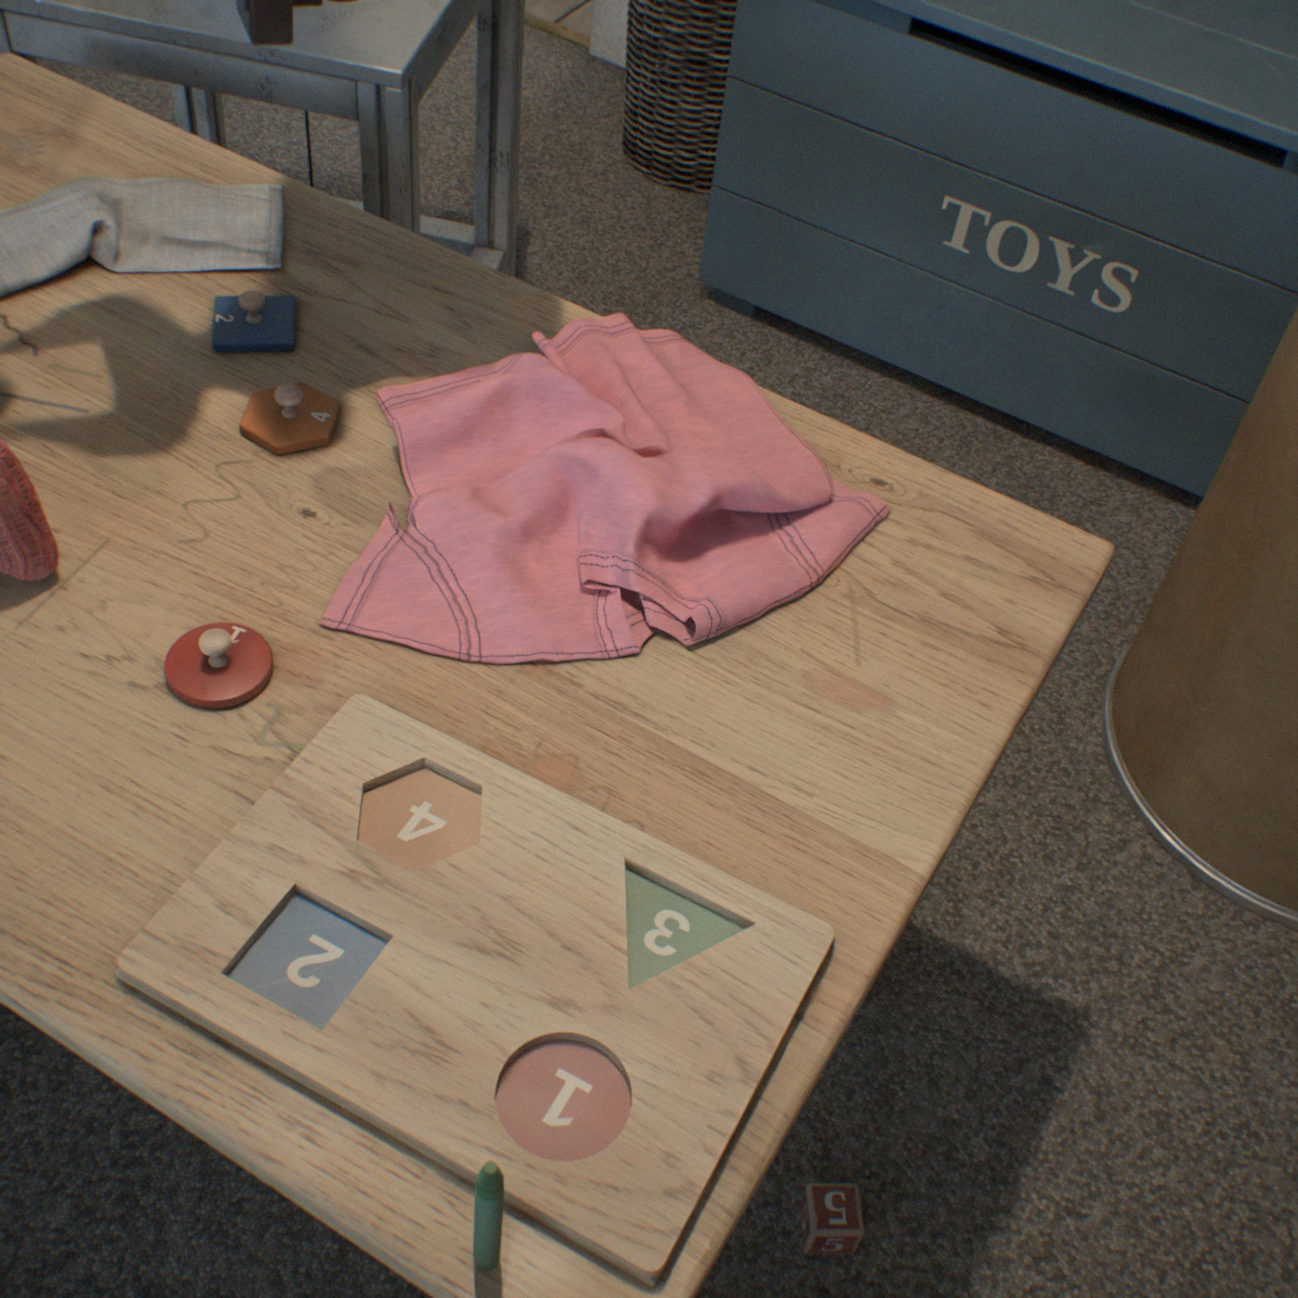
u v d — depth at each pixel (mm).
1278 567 1241
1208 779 1388
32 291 1036
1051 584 940
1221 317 1620
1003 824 1465
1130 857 1454
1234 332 1623
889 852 796
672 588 898
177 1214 1150
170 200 1103
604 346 1017
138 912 731
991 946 1374
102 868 745
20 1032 1233
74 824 761
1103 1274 1186
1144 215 1595
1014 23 1550
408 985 705
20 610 849
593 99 2291
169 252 1075
